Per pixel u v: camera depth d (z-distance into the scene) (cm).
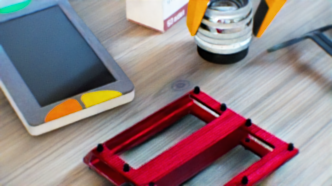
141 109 62.5
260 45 69.2
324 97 63.4
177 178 54.5
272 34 70.6
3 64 63.4
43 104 60.7
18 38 66.2
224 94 63.9
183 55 68.2
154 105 62.9
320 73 66.0
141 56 68.1
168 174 53.6
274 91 64.1
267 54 68.2
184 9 72.4
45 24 67.6
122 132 56.6
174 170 53.9
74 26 67.5
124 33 70.9
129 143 58.1
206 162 56.2
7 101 63.5
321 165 57.2
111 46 69.4
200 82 65.2
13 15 68.0
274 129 60.4
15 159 58.1
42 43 65.8
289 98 63.4
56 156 58.3
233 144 57.7
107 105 61.7
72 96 61.5
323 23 72.0
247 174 53.1
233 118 57.9
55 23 67.8
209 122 57.6
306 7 74.1
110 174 55.5
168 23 70.9
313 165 57.2
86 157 56.3
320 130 60.3
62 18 68.3
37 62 64.1
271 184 55.8
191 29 64.9
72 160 58.0
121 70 63.5
